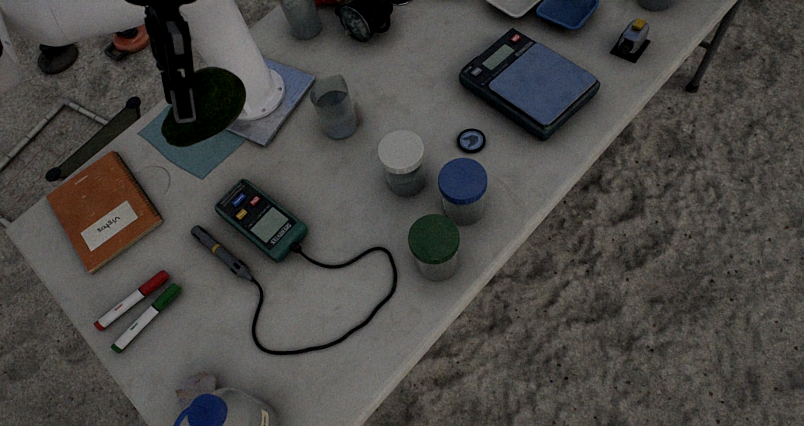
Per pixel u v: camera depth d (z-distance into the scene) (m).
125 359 0.860
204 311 0.878
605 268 1.570
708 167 1.667
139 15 0.792
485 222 0.878
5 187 2.018
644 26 0.952
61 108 2.170
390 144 0.853
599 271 1.569
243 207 0.921
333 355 0.815
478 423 1.432
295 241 0.891
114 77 2.220
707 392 1.388
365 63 1.070
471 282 0.836
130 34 2.264
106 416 1.584
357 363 0.805
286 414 0.786
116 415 1.581
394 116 1.001
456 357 1.517
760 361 1.403
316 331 0.836
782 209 1.575
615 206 1.652
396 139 0.856
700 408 1.374
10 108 2.225
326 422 0.773
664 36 0.995
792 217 1.560
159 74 2.190
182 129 0.617
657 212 1.625
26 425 1.606
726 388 1.386
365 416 0.779
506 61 0.976
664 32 1.000
